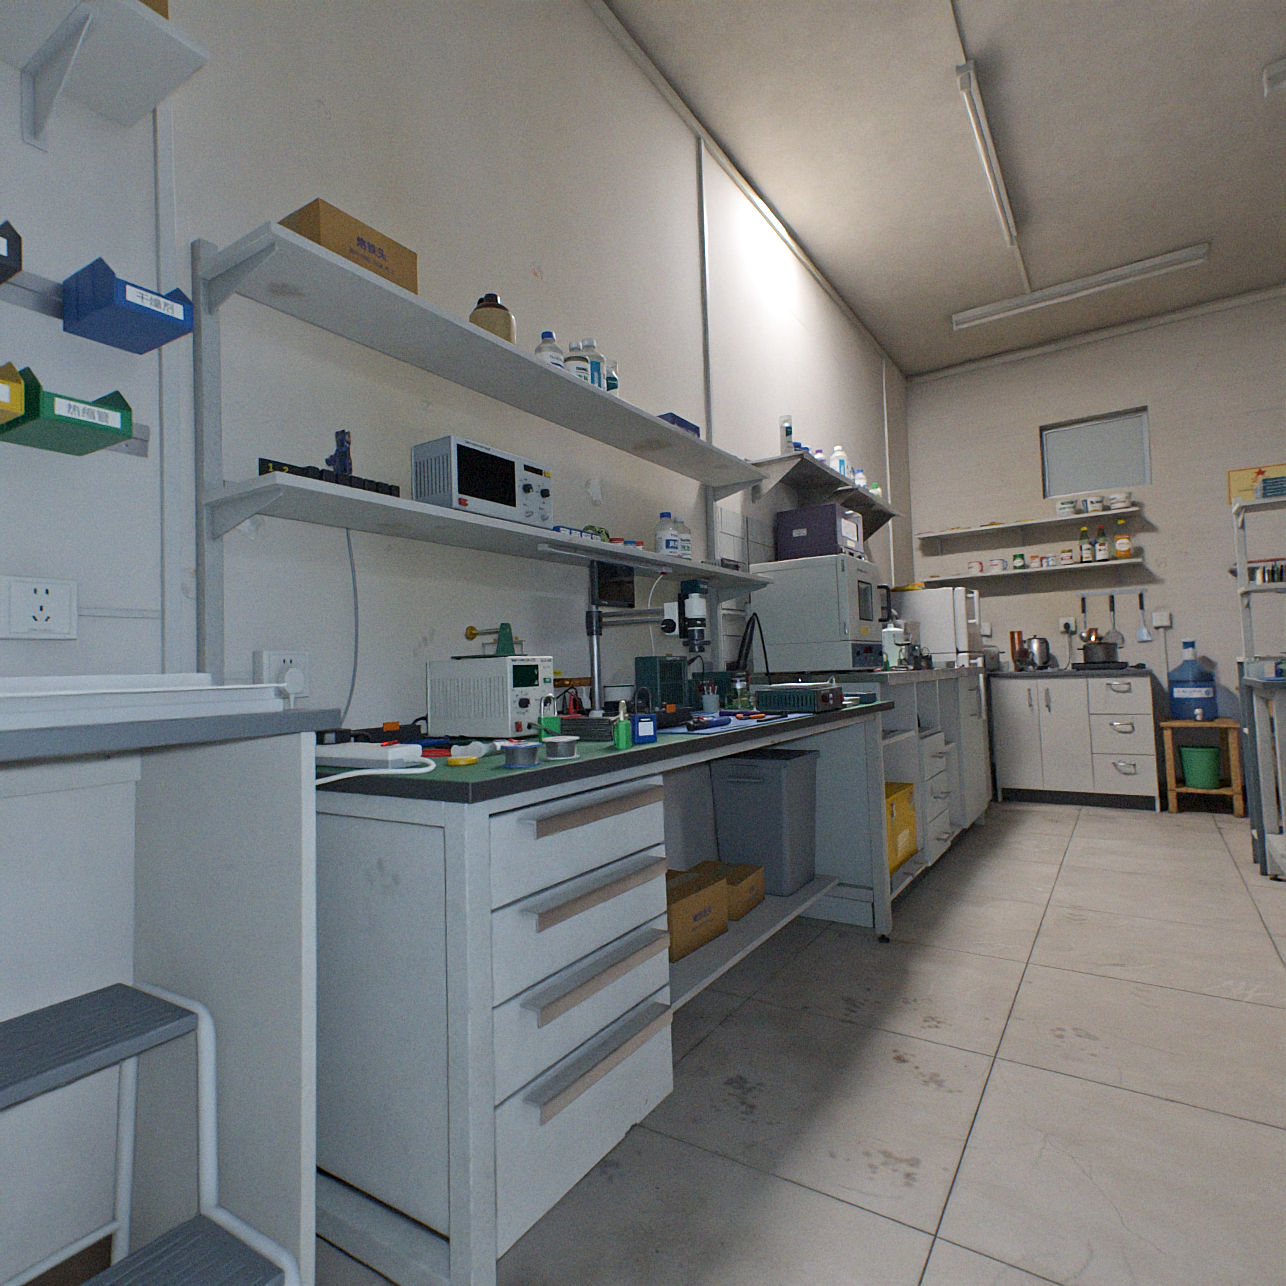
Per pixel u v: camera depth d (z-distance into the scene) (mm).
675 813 2482
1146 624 4698
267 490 1153
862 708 2142
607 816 1106
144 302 1052
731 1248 1152
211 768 1031
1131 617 4741
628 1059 1174
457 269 1787
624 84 2464
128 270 1195
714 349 2915
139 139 1222
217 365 1264
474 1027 910
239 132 1361
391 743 1040
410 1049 1021
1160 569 4666
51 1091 1060
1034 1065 1636
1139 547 4727
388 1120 1041
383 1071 1049
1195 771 4160
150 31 1034
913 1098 1524
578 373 1920
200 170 1298
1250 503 2830
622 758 1131
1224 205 3605
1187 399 4616
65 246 1127
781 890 2279
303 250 1179
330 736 1106
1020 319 4679
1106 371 4847
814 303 3927
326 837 1134
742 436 3090
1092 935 2382
